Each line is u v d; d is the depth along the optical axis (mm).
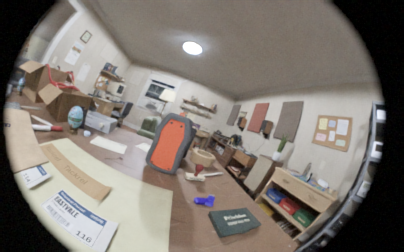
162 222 121
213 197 236
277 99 1992
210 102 3758
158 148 302
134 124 3398
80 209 60
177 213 158
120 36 1700
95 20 777
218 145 2858
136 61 3181
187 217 153
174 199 201
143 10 890
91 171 157
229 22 926
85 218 52
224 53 1703
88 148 226
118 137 412
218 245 85
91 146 244
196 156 475
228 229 120
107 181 161
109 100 2214
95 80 1882
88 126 349
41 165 56
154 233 90
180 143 297
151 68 3310
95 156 215
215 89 3745
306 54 754
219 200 238
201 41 1551
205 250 72
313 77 1020
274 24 646
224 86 3425
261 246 67
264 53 1245
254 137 2329
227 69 2269
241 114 3220
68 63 876
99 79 2004
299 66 1045
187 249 72
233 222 141
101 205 96
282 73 1465
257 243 79
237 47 1397
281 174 913
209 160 466
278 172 966
